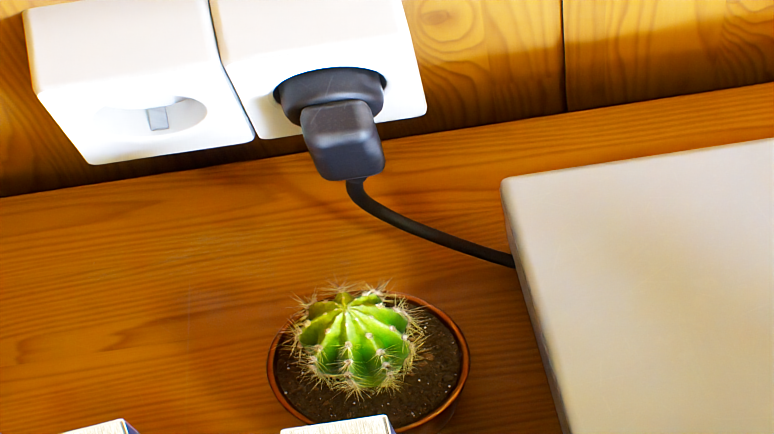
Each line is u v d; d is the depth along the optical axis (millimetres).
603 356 604
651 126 735
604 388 599
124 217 736
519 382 686
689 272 617
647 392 597
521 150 735
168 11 613
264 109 642
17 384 704
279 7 610
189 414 691
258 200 735
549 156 732
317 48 601
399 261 715
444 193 728
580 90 754
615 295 615
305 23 605
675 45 723
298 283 715
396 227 695
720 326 606
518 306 701
